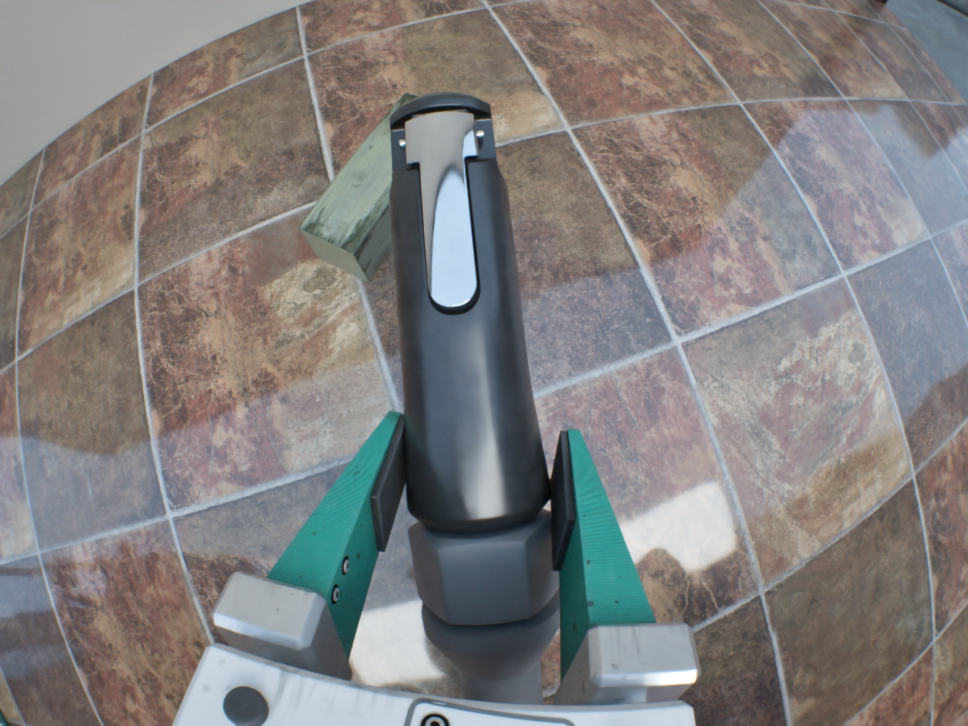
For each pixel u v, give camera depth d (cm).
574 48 28.9
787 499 21.9
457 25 29.4
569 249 24.9
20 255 25.2
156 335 23.6
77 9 18.4
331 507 9.0
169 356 23.4
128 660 18.9
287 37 29.5
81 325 23.8
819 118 28.5
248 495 21.7
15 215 26.3
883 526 21.3
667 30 30.0
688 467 22.3
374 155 22.3
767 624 20.2
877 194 27.0
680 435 22.7
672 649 6.1
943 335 24.3
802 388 23.3
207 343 23.6
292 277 24.5
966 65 174.1
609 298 24.3
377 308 24.1
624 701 6.0
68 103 25.9
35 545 20.1
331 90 27.8
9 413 22.2
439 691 19.6
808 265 25.2
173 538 21.0
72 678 17.9
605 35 29.4
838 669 19.2
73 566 20.0
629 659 6.0
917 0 194.5
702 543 21.4
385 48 28.8
